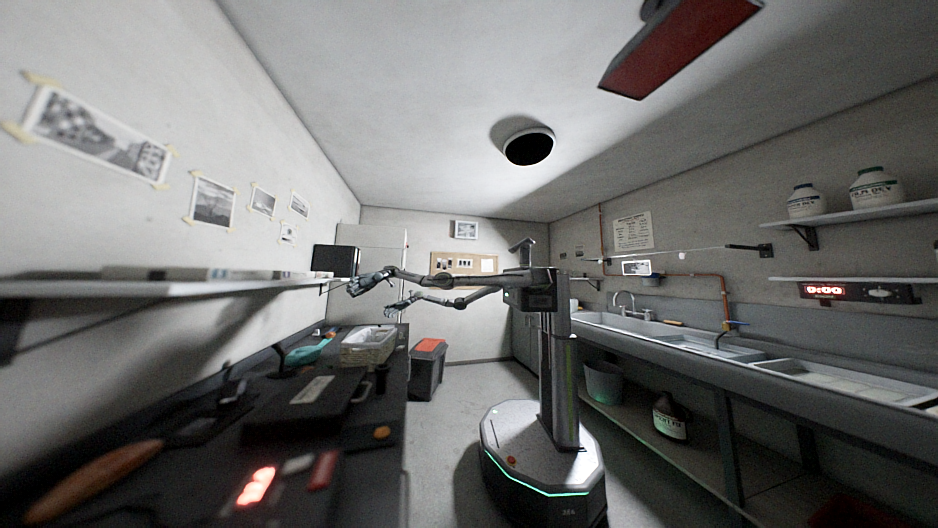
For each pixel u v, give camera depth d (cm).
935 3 54.0
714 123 96.4
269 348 85.7
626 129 101.3
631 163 130.9
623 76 58.3
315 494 28.5
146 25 42.8
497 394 168.7
